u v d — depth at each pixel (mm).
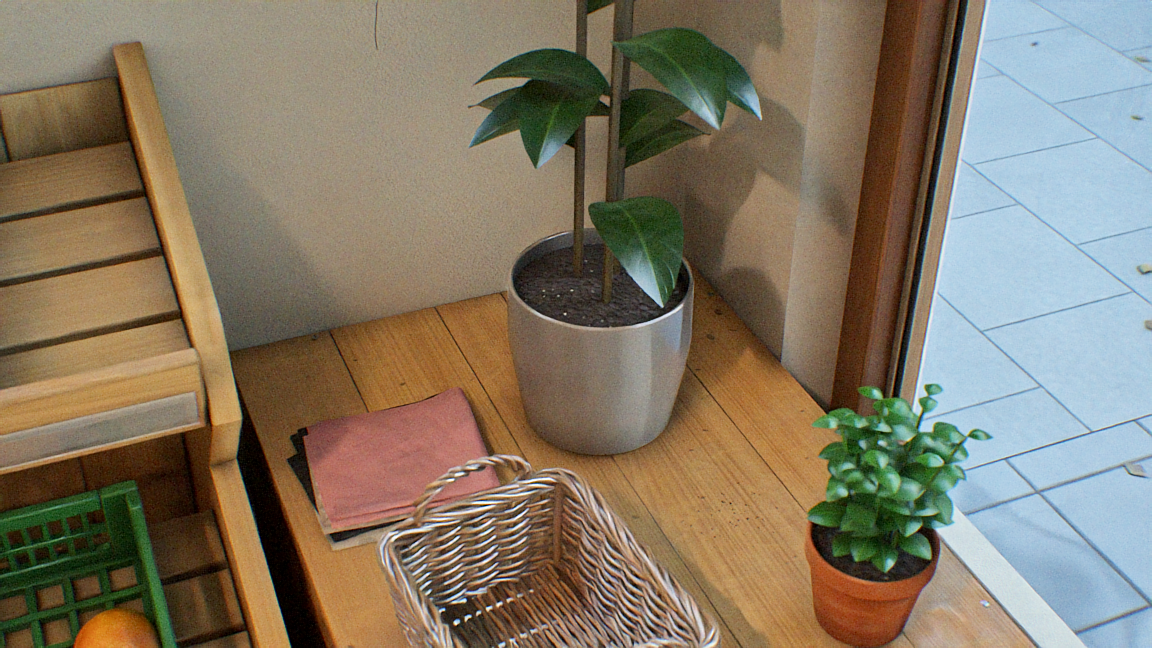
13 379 1224
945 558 1369
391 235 1636
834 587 1229
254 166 1523
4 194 1357
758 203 1595
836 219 1544
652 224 1290
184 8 1403
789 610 1313
